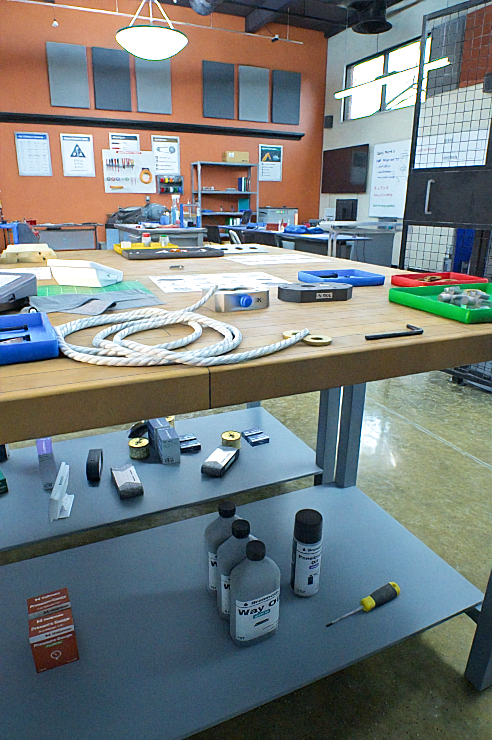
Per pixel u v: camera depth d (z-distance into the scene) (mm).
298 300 805
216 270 1191
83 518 1334
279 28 8553
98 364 486
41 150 7609
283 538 1265
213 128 8553
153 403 462
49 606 919
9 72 7104
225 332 587
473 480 1923
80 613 1019
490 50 5924
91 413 439
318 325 656
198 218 4089
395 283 994
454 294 742
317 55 9000
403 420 2465
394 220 6898
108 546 1226
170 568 1154
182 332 613
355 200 6438
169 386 464
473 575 1419
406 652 1168
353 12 7939
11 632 967
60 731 780
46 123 7513
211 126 8520
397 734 977
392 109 7685
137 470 1582
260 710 1028
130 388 447
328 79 9148
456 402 2697
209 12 6211
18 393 412
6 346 477
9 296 701
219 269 1210
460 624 1248
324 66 9125
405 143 7549
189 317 630
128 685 863
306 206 9898
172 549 1219
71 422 434
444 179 2675
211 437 1813
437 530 1622
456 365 627
